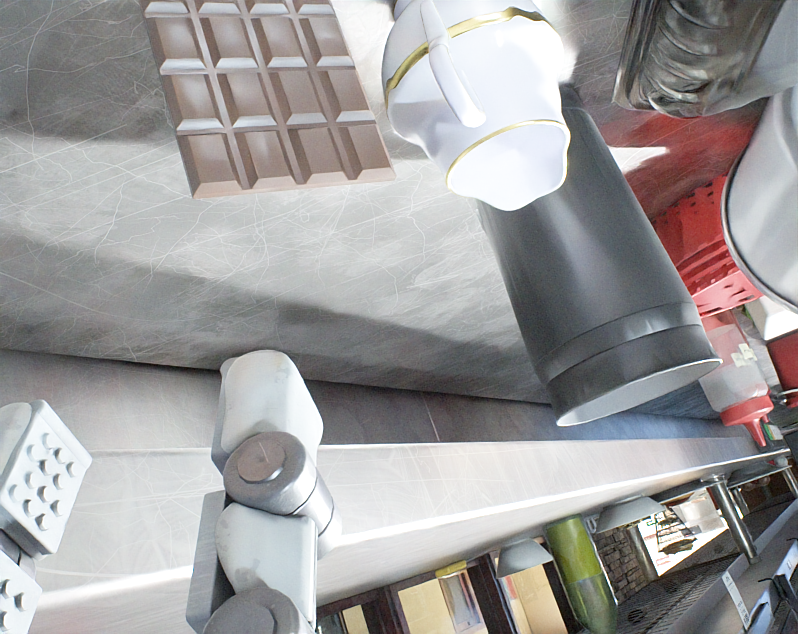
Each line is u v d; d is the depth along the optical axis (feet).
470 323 2.904
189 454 0.881
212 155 0.807
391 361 3.035
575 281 1.401
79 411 2.027
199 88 0.837
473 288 2.552
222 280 1.906
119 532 0.755
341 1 1.167
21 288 1.637
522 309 1.493
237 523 0.351
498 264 1.574
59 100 1.169
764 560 8.026
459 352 3.235
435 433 3.675
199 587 0.333
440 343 3.022
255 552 0.342
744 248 1.949
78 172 1.341
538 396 4.778
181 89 0.829
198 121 0.822
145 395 2.245
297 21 0.938
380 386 3.345
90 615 0.812
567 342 1.395
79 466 0.478
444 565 5.269
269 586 0.335
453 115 1.066
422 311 2.602
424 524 1.244
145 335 2.061
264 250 1.831
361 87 0.917
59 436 0.463
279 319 2.260
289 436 0.381
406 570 3.258
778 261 1.828
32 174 1.307
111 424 2.095
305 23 0.935
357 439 3.083
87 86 1.161
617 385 1.335
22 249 1.504
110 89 1.182
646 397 1.618
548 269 1.433
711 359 1.369
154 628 1.374
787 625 9.194
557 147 1.160
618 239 1.415
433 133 1.099
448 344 3.071
